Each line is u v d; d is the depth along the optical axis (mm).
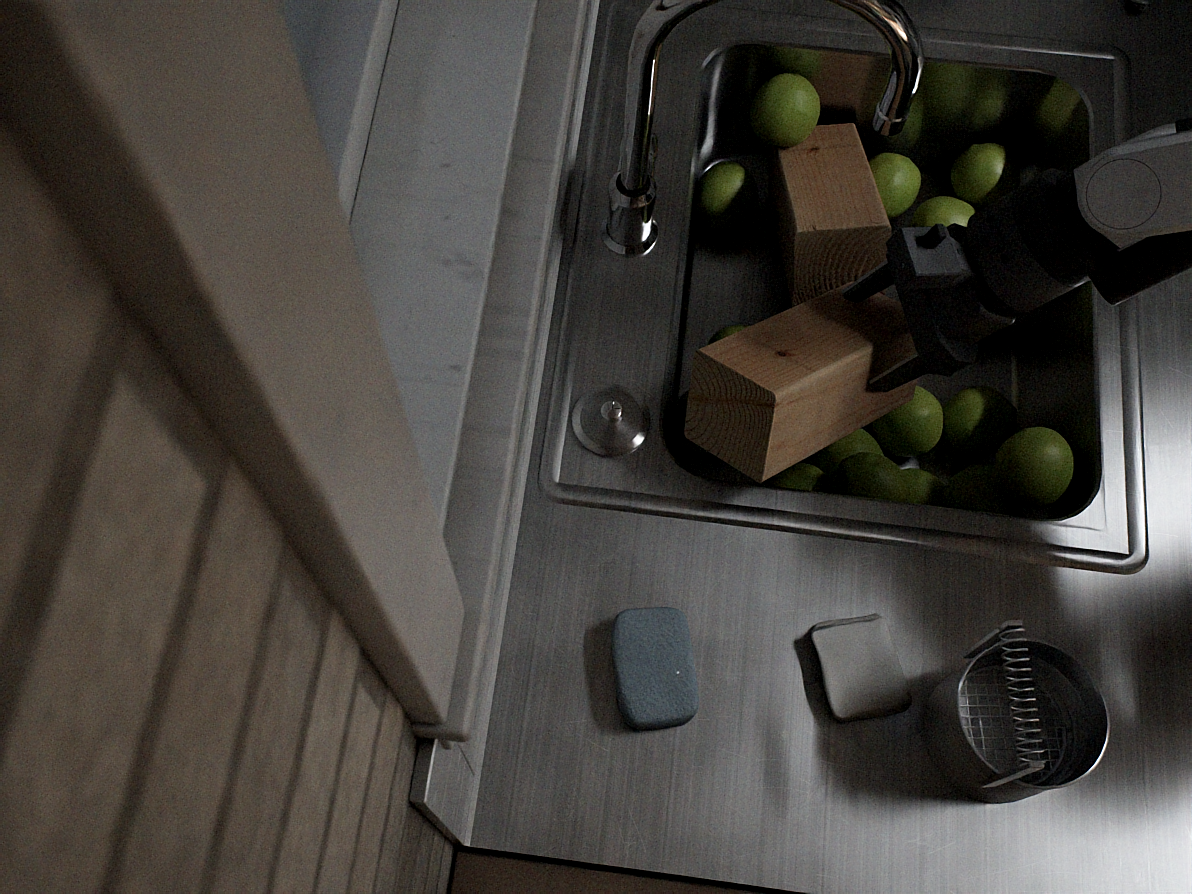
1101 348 1145
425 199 788
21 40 171
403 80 821
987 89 1289
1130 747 1016
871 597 1058
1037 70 1261
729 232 1384
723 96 1332
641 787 998
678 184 1204
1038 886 976
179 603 291
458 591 663
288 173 272
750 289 1358
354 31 793
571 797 994
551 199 809
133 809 280
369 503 401
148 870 295
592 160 1211
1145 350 1147
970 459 1288
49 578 224
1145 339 1151
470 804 985
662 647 1010
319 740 458
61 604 230
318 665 441
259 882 398
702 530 1078
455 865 984
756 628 1047
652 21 904
